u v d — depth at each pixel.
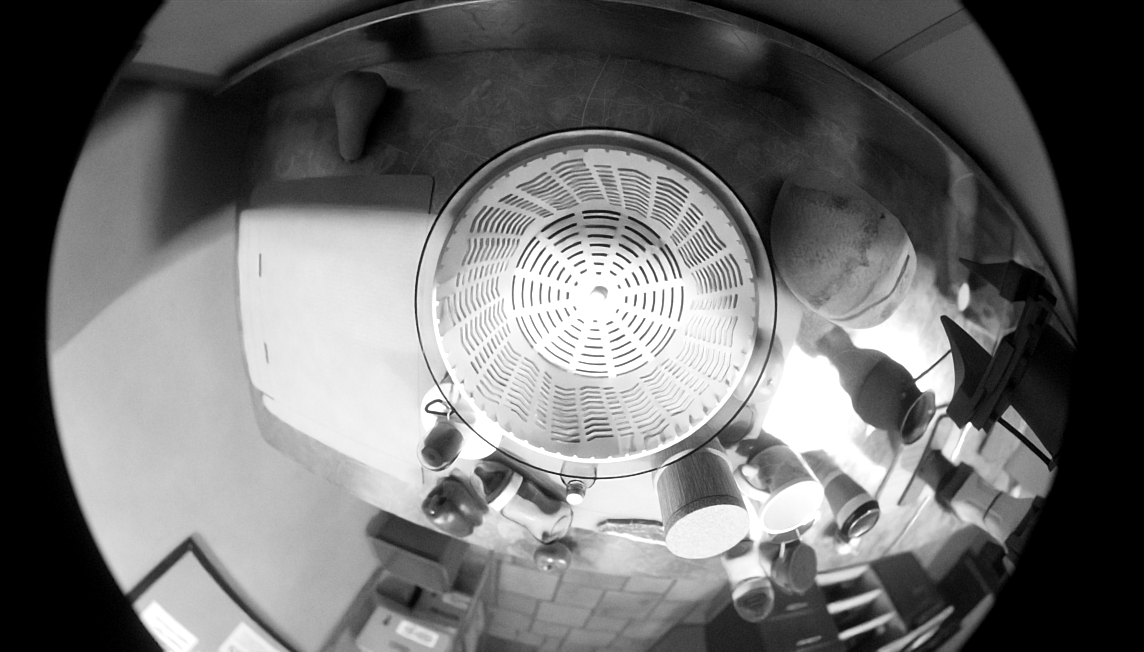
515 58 0.286
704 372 0.264
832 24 0.132
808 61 0.170
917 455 0.312
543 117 0.302
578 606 1.794
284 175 0.358
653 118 0.287
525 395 0.302
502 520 0.445
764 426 0.351
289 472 0.704
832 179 0.208
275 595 0.525
